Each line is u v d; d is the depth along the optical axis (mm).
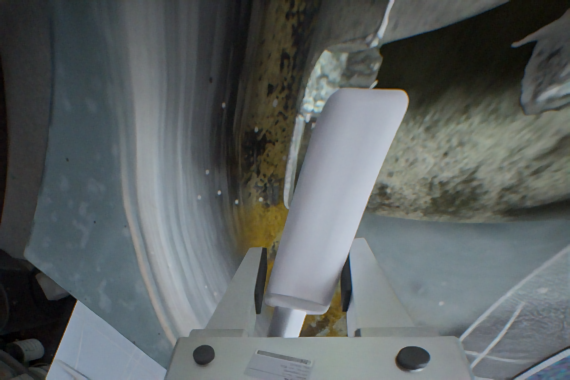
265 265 137
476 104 191
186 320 378
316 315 332
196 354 81
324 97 201
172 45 305
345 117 107
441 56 191
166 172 334
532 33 185
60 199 379
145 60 313
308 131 214
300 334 343
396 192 221
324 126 110
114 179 353
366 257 120
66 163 364
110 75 326
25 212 1331
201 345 82
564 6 183
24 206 1324
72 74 337
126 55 318
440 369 68
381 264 302
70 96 343
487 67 188
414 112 197
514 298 287
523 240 276
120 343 470
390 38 155
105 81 329
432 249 289
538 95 186
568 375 295
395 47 194
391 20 154
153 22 306
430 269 293
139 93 321
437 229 284
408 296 304
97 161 353
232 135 306
